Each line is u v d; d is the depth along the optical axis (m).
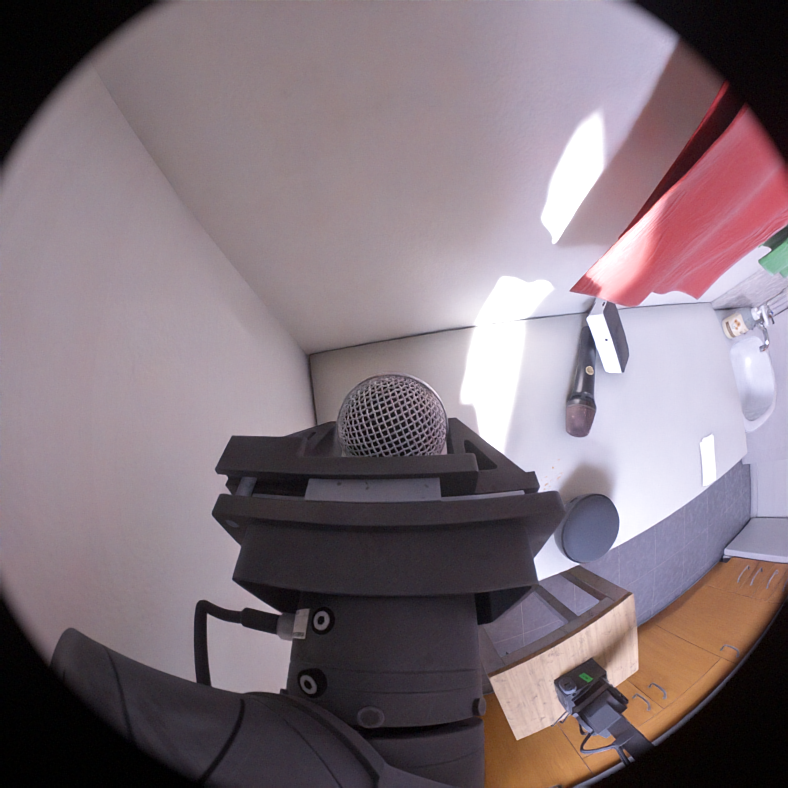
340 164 0.156
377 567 0.067
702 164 0.067
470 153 0.159
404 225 0.226
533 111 0.122
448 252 0.271
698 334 0.466
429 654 0.051
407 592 0.061
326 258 0.249
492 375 0.446
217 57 0.065
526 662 0.373
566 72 0.089
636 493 0.395
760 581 0.492
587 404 0.385
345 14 0.061
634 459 0.410
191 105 0.085
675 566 1.078
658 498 0.390
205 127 0.102
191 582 0.105
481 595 0.105
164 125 0.088
